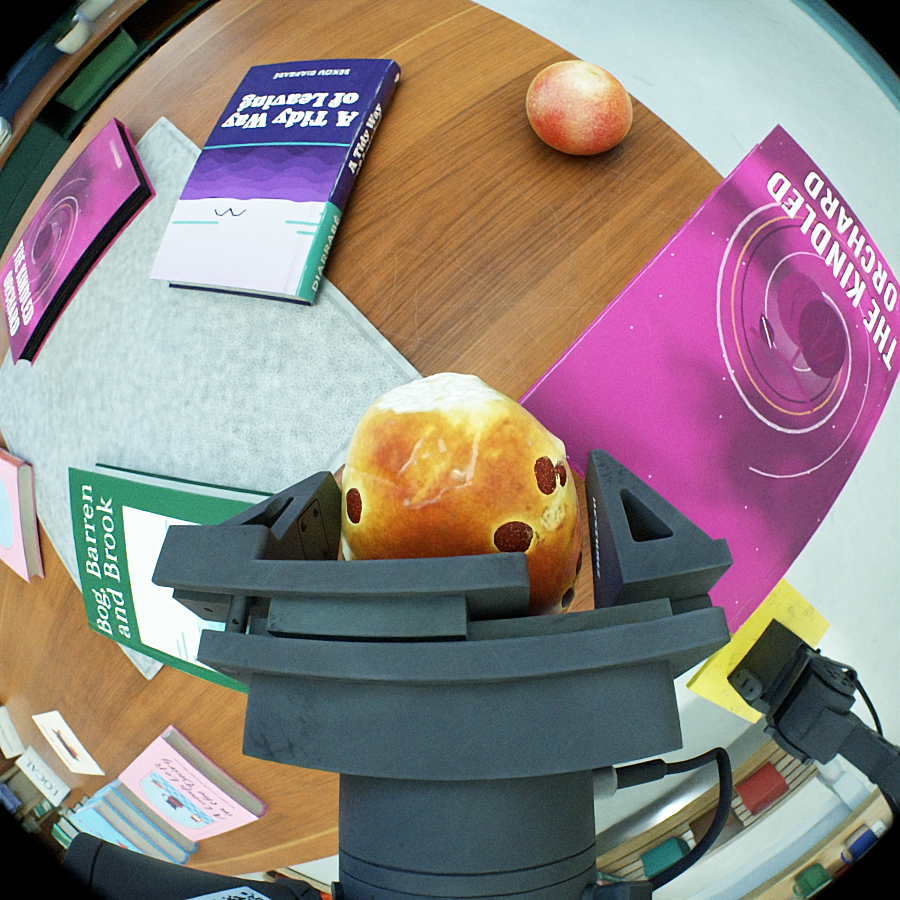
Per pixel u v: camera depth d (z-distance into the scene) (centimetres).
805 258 15.6
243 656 7.0
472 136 27.5
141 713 32.5
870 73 80.2
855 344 15.6
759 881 40.3
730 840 87.6
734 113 94.1
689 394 16.4
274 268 25.3
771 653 36.8
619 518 11.1
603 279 27.8
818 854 32.8
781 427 16.2
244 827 33.1
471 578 7.8
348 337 28.5
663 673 6.4
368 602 7.9
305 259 25.3
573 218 27.6
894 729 103.4
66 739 34.5
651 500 11.3
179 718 32.0
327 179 25.0
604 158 27.2
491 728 6.2
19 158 60.2
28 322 26.9
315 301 28.4
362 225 28.4
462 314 28.4
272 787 32.0
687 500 16.6
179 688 31.7
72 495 26.4
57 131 69.7
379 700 6.7
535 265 28.0
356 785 6.3
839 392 15.9
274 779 31.9
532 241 27.9
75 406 30.0
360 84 24.6
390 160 27.9
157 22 69.0
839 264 15.4
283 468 29.2
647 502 11.3
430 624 7.5
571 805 5.8
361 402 28.7
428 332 28.6
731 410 16.3
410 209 28.1
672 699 6.1
